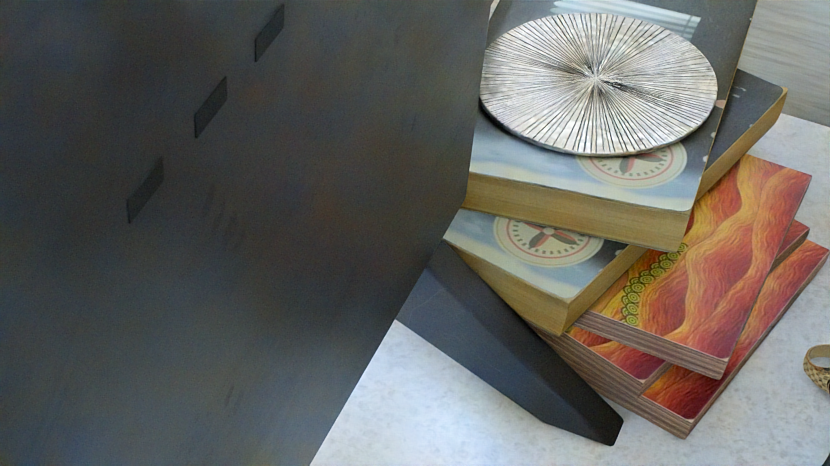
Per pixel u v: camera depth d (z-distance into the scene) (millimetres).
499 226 624
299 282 418
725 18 687
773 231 666
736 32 679
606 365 628
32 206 259
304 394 462
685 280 644
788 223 670
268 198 370
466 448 620
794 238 678
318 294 439
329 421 502
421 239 536
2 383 271
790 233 680
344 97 399
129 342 319
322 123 389
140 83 282
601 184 608
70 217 274
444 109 504
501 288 615
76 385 301
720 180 686
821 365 658
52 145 258
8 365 271
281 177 374
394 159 466
